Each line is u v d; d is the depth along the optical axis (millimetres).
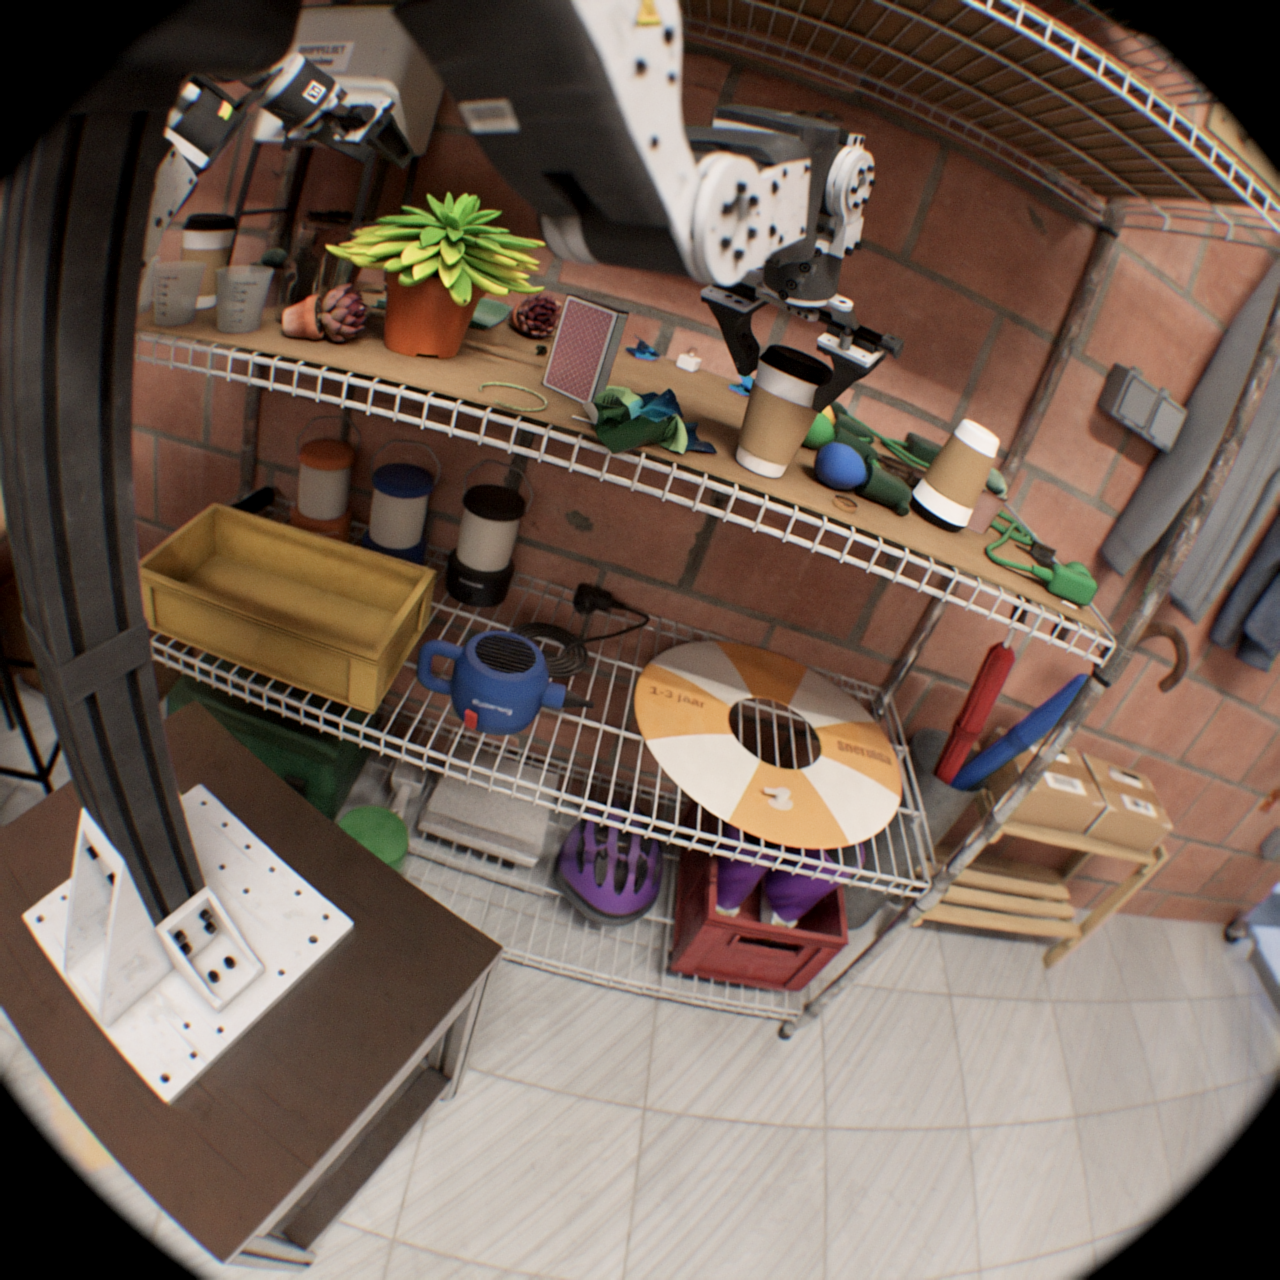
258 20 141
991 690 939
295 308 550
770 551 1070
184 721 645
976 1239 722
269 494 1024
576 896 1025
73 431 213
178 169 314
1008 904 1260
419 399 543
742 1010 1003
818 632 1139
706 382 843
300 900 531
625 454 556
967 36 416
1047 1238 710
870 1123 923
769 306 874
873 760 962
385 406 998
